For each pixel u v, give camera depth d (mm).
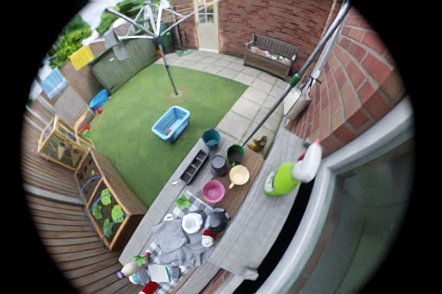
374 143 151
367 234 466
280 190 251
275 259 292
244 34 2196
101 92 2512
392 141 97
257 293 227
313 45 1502
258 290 238
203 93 2203
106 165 1398
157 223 583
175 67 2784
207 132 723
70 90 1526
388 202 356
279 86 2307
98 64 1621
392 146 101
